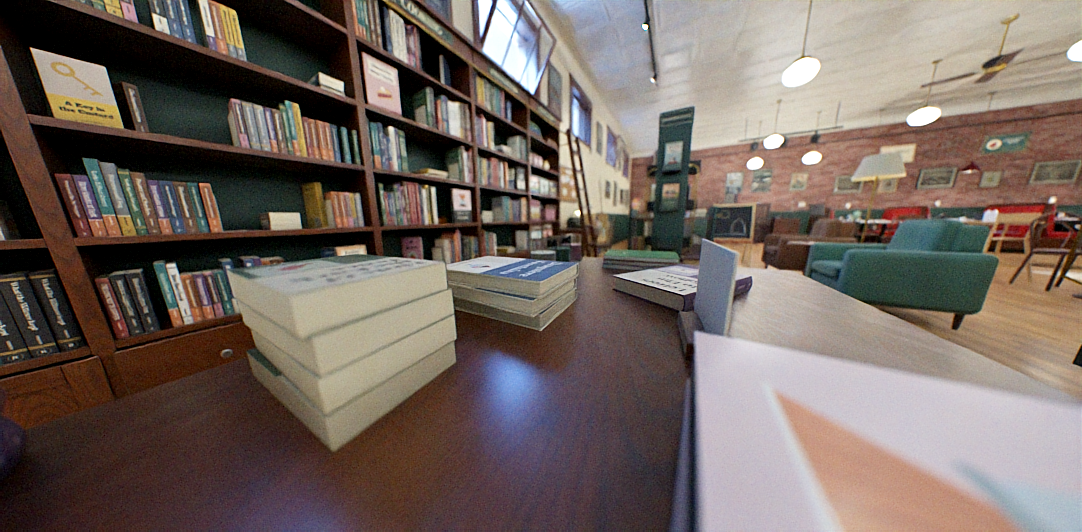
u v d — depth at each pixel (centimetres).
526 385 21.4
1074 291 260.0
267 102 114.4
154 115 88.7
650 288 41.5
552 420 17.6
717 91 529.3
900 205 661.6
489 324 34.4
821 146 725.1
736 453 8.3
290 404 18.2
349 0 117.3
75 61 64.9
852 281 205.3
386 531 11.2
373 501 12.4
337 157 120.9
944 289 178.9
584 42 378.1
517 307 32.4
